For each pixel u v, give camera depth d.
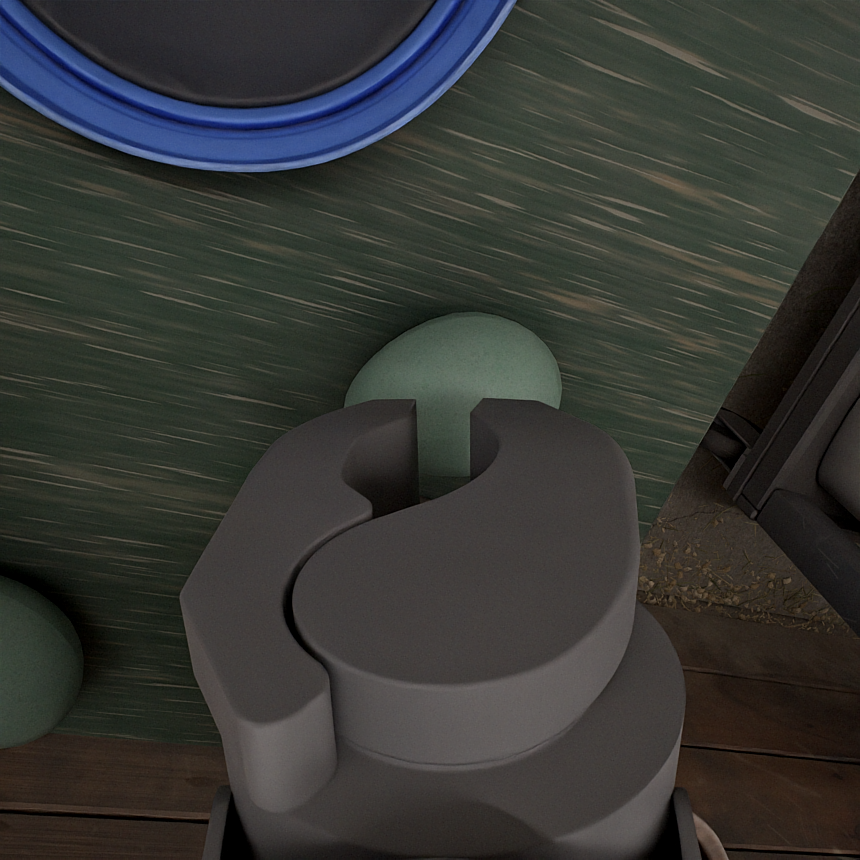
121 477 0.312
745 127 0.281
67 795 0.636
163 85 0.241
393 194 0.272
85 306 0.275
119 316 0.278
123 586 0.339
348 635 0.097
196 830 0.648
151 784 0.669
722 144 0.283
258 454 0.317
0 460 0.299
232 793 0.104
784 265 0.312
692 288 0.311
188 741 0.395
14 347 0.278
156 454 0.309
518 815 0.087
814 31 0.268
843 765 1.013
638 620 0.119
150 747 0.698
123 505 0.318
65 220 0.259
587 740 0.097
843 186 0.299
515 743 0.093
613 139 0.275
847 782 0.986
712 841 0.225
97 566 0.332
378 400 0.198
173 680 0.372
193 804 0.666
